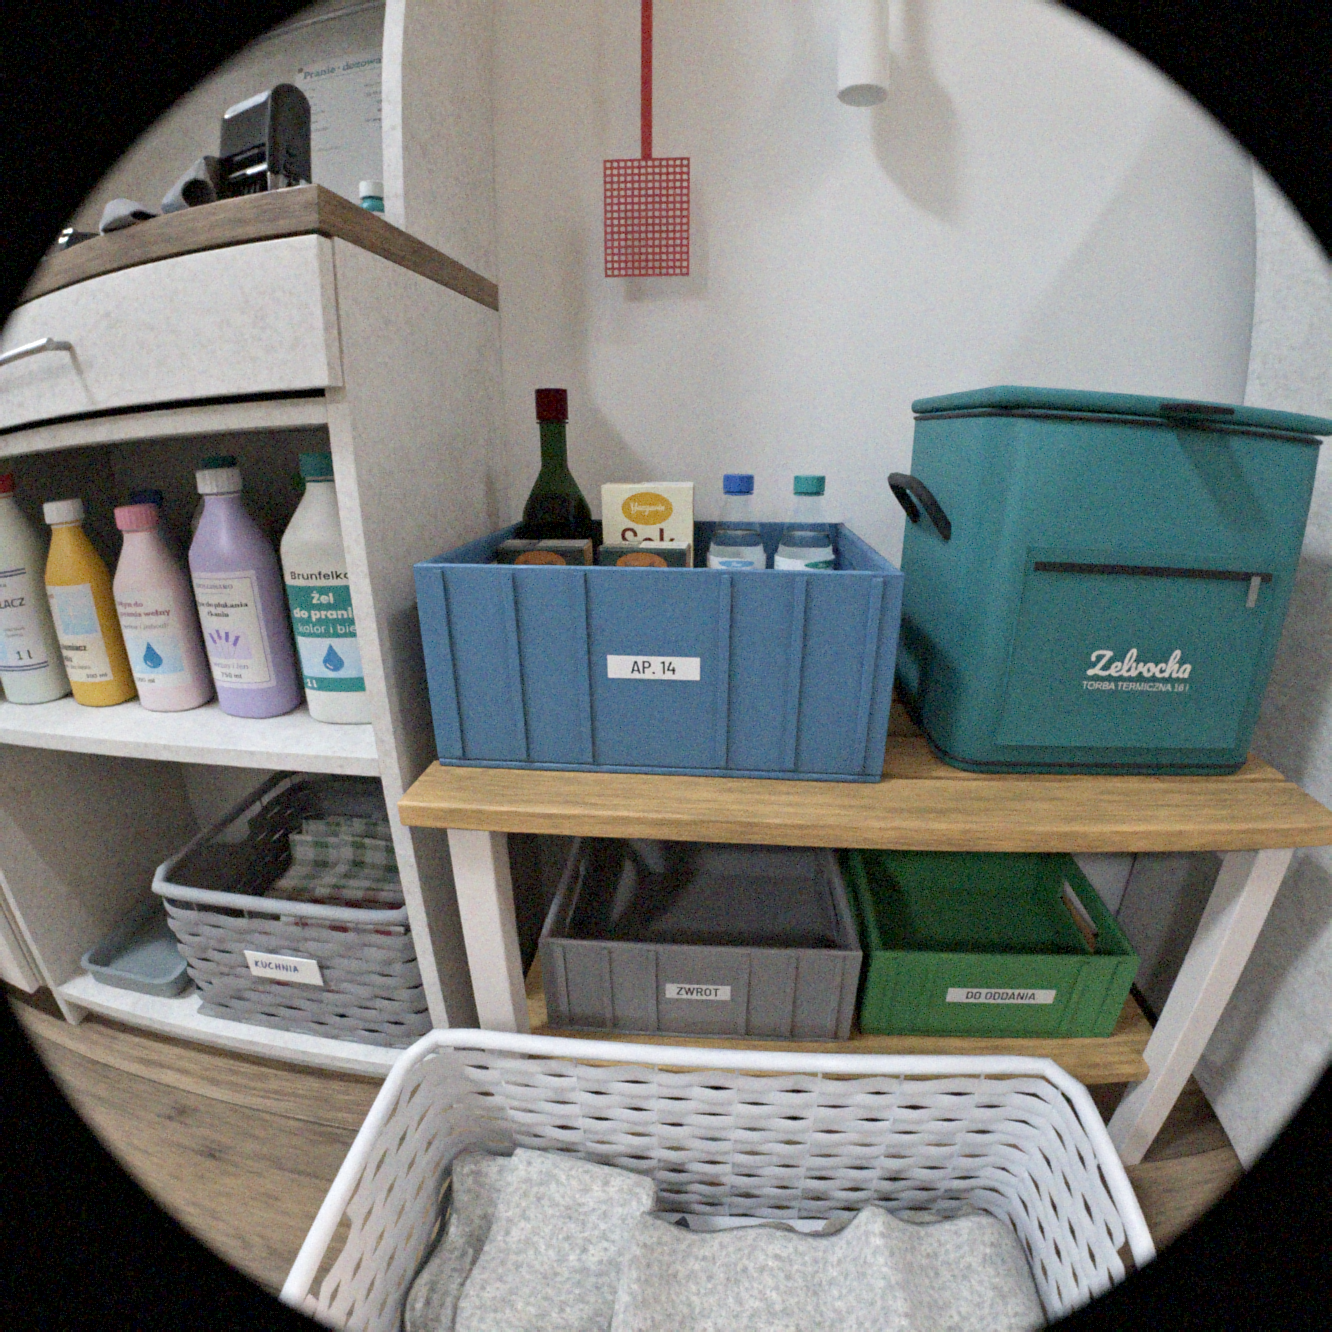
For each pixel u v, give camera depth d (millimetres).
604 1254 464
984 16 583
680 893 833
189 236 393
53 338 420
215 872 751
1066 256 665
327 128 657
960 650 510
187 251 399
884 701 491
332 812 937
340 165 671
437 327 577
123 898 841
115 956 772
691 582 471
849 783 516
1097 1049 600
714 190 672
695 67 630
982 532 476
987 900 814
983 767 525
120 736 564
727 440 759
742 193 671
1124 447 436
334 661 577
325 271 406
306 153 441
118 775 842
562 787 508
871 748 504
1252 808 466
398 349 510
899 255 680
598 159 668
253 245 395
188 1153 596
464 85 576
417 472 557
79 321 416
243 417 453
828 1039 625
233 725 594
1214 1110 619
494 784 511
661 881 856
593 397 754
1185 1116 647
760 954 592
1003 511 461
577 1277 445
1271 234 560
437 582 481
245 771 954
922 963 599
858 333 711
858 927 719
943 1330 380
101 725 585
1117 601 469
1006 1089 498
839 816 471
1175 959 740
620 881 855
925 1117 514
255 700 601
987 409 458
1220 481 437
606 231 661
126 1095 647
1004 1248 454
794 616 471
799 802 489
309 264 398
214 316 412
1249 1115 558
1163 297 668
